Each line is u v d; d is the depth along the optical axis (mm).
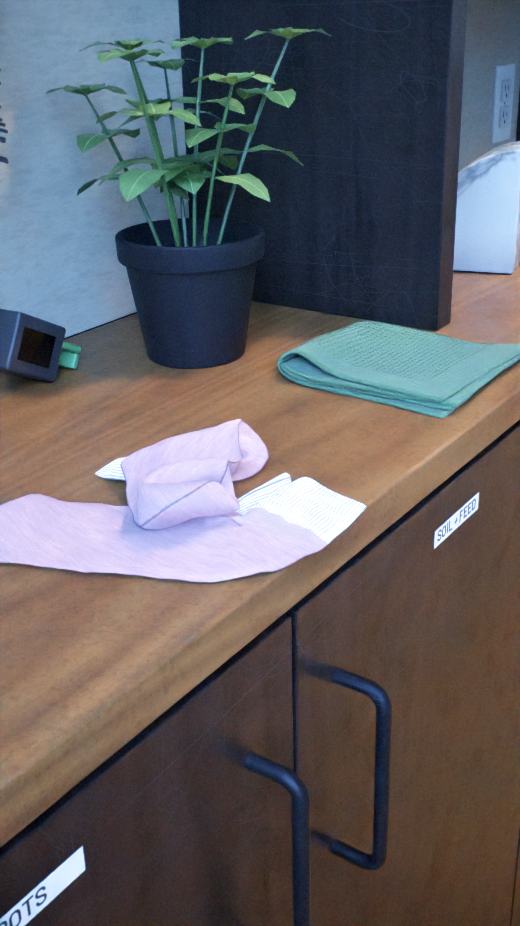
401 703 744
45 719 443
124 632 503
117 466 659
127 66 940
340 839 705
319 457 689
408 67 867
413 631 733
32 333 804
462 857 952
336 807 688
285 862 641
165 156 1009
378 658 692
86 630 506
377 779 648
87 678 470
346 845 695
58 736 433
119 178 776
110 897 490
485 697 905
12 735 434
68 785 442
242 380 832
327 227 967
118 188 964
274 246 1009
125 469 641
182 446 653
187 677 500
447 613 782
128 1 924
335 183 946
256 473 668
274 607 556
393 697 729
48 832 441
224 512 585
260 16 931
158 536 586
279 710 591
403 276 939
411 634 731
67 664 480
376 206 930
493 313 987
